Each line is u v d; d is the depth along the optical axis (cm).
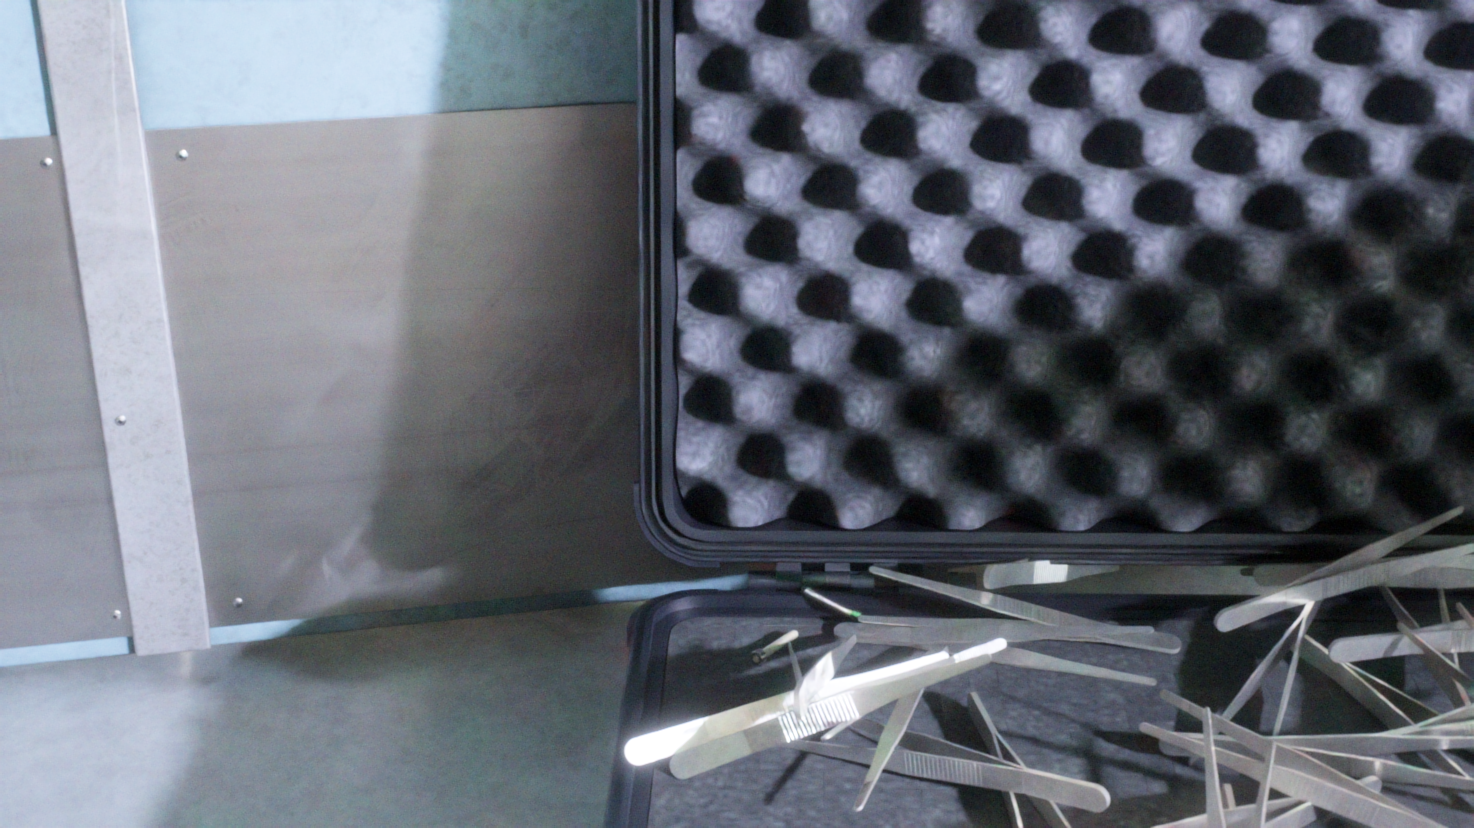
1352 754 76.3
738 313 88.3
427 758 99.1
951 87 87.8
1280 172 87.0
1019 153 87.0
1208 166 88.4
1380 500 90.6
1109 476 88.9
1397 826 71.2
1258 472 88.7
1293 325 87.5
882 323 88.7
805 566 113.3
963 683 82.6
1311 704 81.0
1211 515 90.8
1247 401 89.4
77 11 92.4
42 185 95.9
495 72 98.3
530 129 99.7
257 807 95.3
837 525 89.3
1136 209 89.2
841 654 81.5
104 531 103.7
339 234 99.9
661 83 86.3
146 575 104.5
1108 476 89.0
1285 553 89.3
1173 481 91.2
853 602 88.2
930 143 86.2
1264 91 88.4
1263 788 70.6
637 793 75.2
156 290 98.5
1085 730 79.3
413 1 96.1
